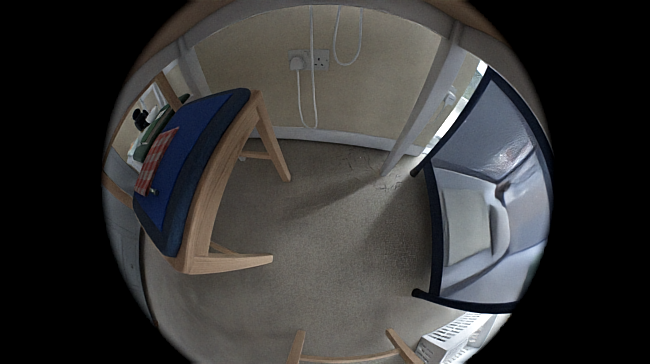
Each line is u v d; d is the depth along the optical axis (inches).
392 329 13.23
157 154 5.79
